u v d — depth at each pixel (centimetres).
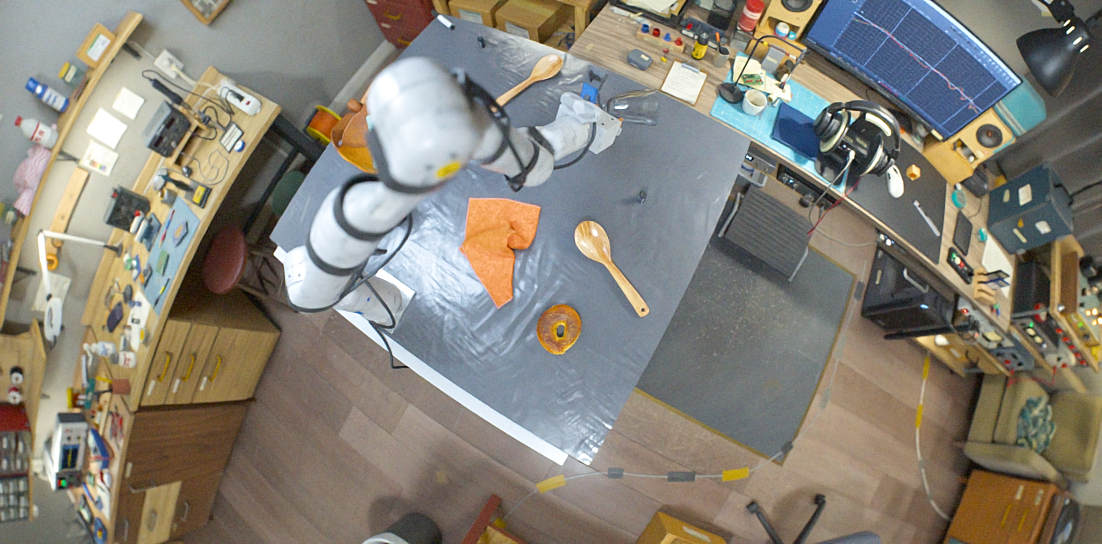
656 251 85.5
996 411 107.7
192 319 106.8
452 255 87.8
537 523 141.9
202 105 108.8
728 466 142.9
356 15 166.0
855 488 133.7
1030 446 84.4
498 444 151.0
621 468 145.9
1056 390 88.7
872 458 136.4
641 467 145.6
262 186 169.3
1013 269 81.7
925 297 109.9
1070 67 21.6
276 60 138.8
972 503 103.9
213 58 108.0
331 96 183.9
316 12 142.9
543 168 60.5
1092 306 51.7
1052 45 22.8
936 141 86.7
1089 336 51.1
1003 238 81.5
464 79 35.1
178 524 112.0
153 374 91.0
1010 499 82.5
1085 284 53.9
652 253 85.4
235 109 105.7
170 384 100.8
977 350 108.7
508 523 142.3
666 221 87.0
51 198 61.6
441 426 153.7
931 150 89.2
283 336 166.4
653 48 105.8
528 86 97.8
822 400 145.9
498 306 84.0
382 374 160.0
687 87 101.1
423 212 90.8
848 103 73.5
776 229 156.6
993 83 55.0
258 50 126.7
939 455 131.0
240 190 156.2
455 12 153.1
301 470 149.9
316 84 169.6
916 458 132.8
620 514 141.1
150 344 86.5
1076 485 59.7
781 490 137.9
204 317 115.3
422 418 154.8
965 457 127.7
